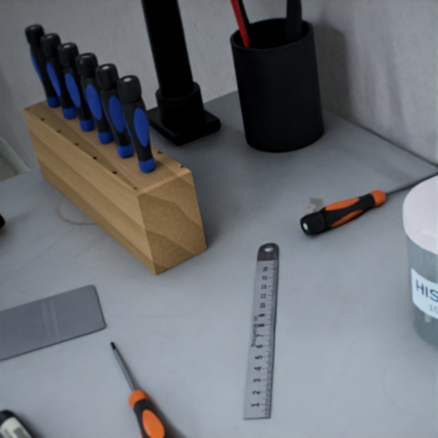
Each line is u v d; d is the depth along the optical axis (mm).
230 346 550
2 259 676
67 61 647
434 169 688
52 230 701
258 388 513
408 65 689
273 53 700
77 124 696
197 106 793
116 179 613
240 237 651
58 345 577
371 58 730
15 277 653
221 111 836
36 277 648
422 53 668
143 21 1158
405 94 708
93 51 1403
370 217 646
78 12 1393
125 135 624
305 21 738
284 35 760
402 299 562
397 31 685
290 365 527
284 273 605
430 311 505
